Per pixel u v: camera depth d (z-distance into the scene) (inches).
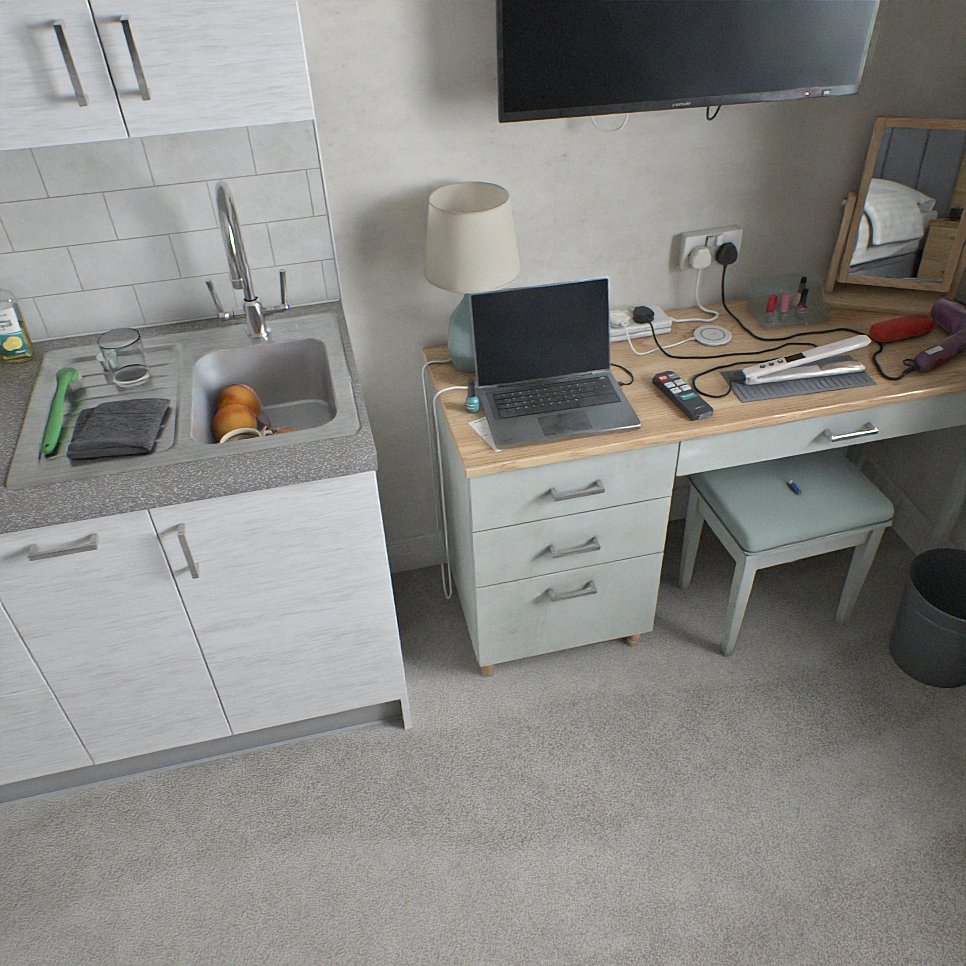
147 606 65.97
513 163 74.21
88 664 68.36
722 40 64.94
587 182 76.82
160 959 69.35
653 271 84.08
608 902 71.45
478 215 68.03
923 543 98.76
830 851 74.13
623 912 70.81
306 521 64.30
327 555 66.91
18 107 52.92
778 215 83.38
